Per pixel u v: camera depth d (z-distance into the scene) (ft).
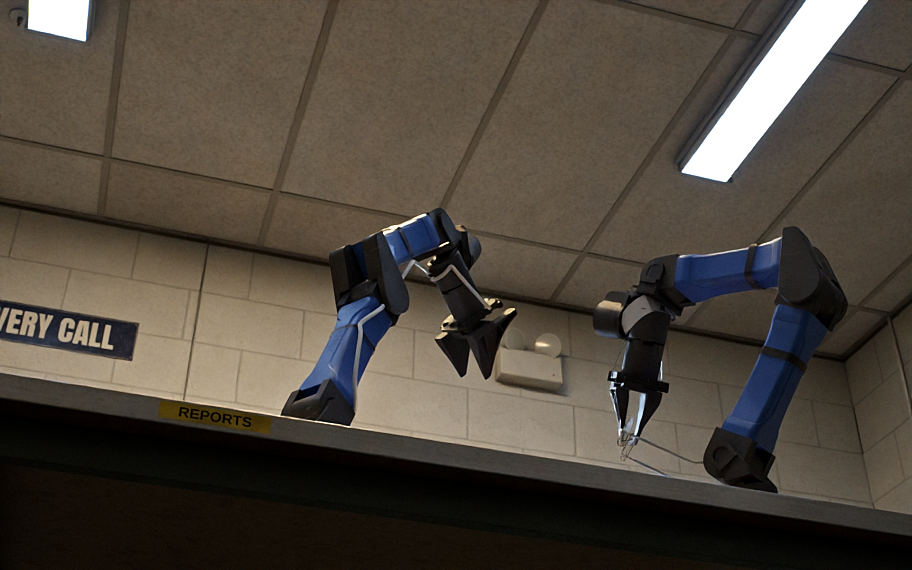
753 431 5.329
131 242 15.033
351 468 4.435
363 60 12.736
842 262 15.535
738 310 16.485
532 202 14.632
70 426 4.207
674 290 6.031
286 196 14.609
